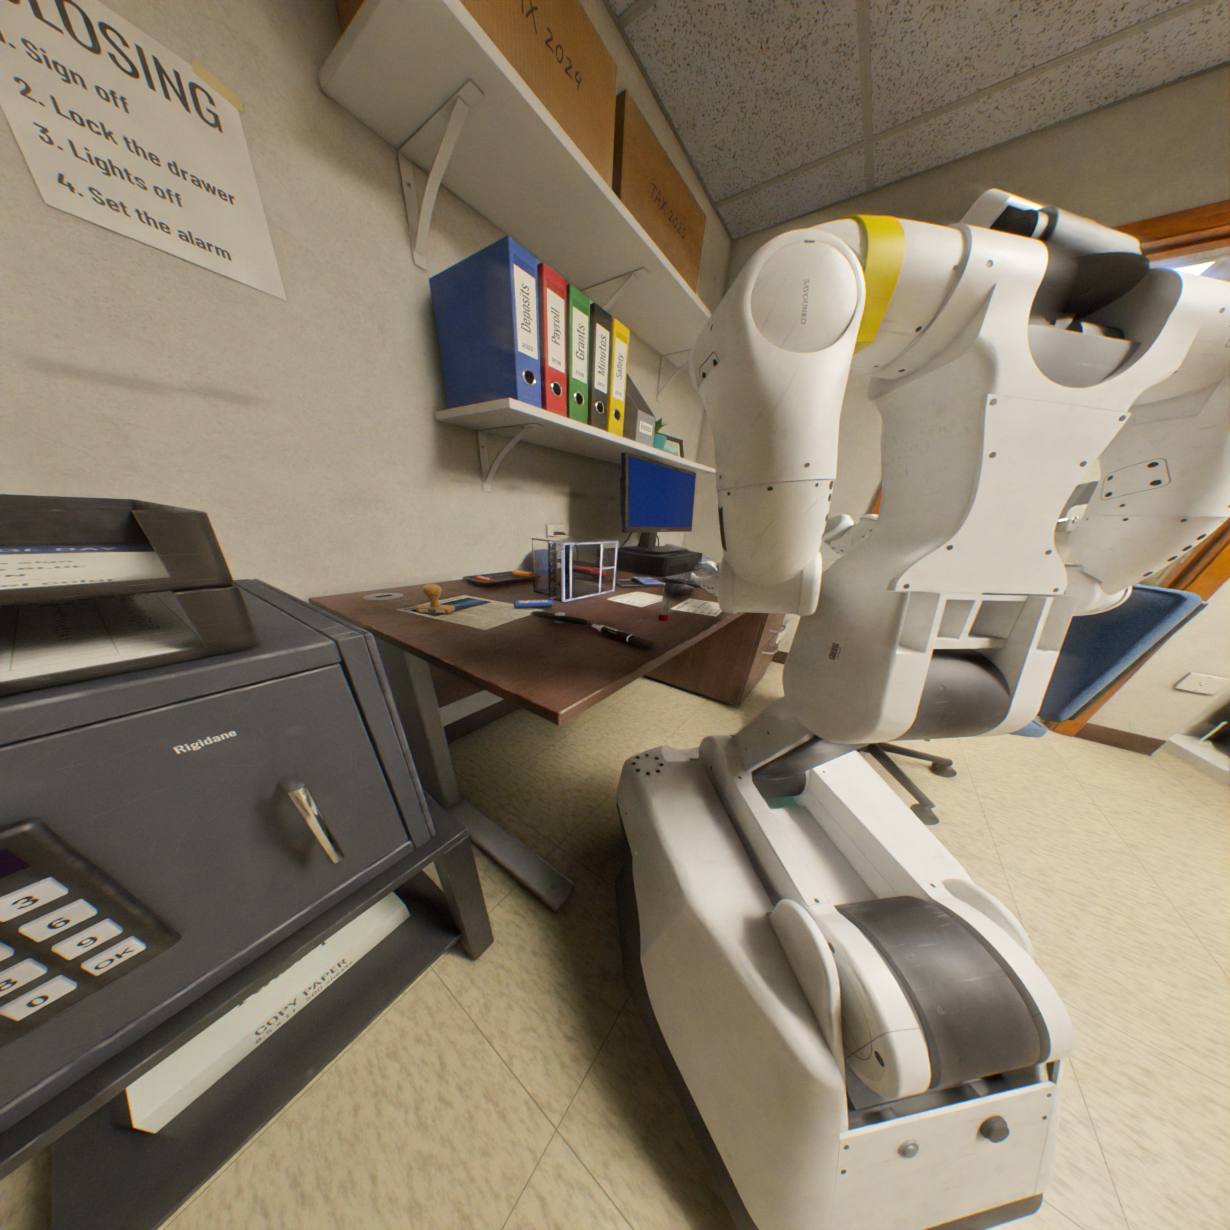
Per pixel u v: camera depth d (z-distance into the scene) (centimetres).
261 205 53.4
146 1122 38.3
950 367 27.0
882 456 35.8
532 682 43.6
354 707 32.5
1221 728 131.3
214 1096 42.0
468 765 110.0
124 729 21.9
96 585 20.2
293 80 51.9
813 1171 33.3
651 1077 50.9
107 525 37.4
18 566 25.0
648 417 105.2
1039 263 23.7
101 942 23.3
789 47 85.9
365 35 47.2
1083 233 25.4
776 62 88.8
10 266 41.4
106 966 23.9
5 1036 21.6
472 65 49.8
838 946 36.8
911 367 28.9
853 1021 34.7
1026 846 92.1
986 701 34.4
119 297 47.3
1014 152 104.1
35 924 20.8
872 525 64.4
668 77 93.1
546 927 68.5
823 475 26.1
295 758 30.1
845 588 36.3
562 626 65.4
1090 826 99.7
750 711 150.1
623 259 86.2
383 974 53.7
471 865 51.7
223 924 30.2
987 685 34.7
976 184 109.6
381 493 79.0
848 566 36.7
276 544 68.2
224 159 49.7
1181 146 90.9
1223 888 83.7
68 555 29.9
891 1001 32.6
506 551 111.4
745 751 63.8
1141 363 27.2
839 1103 32.4
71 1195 35.7
